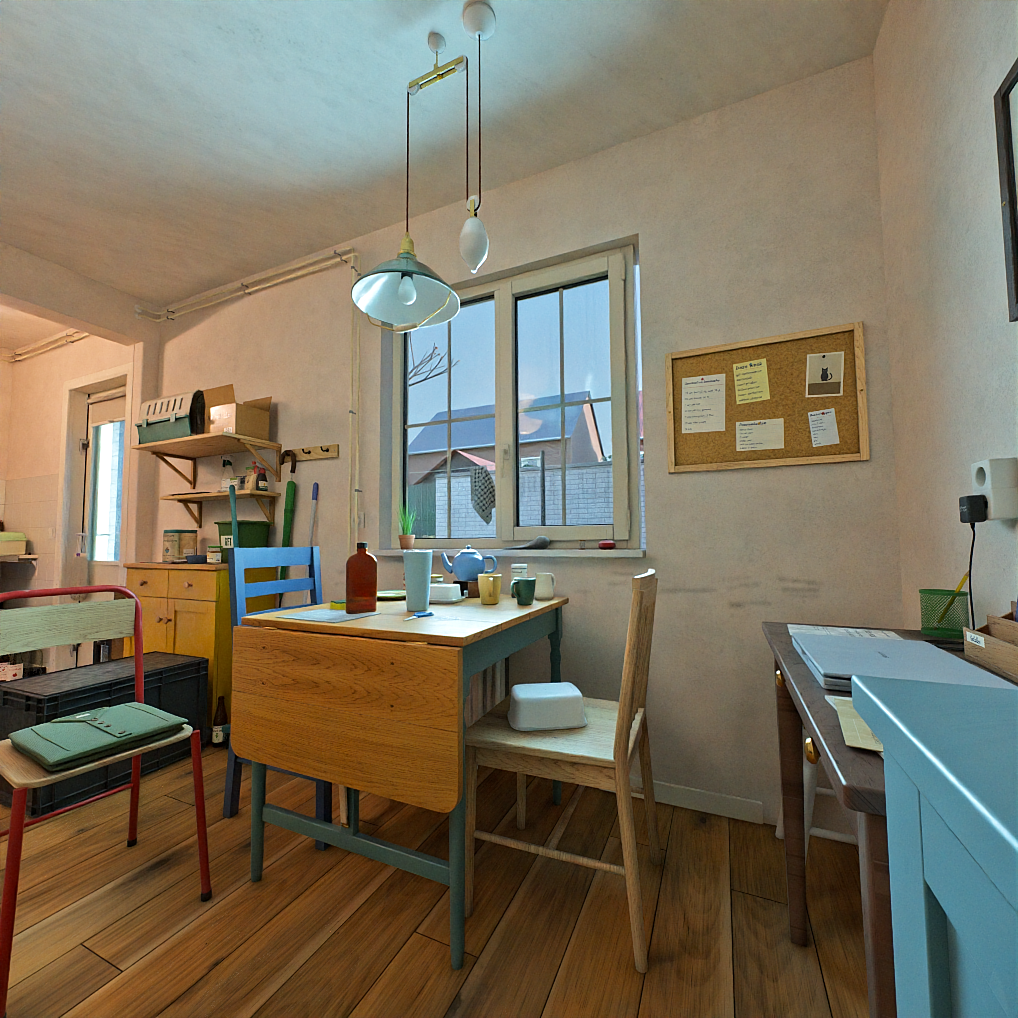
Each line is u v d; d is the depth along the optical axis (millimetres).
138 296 3050
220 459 2853
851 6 1419
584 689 1852
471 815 1203
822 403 1556
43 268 2640
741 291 1687
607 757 1089
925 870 221
